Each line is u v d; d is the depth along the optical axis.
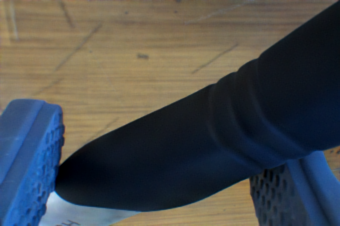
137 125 0.109
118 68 0.244
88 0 0.215
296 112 0.083
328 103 0.080
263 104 0.086
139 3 0.221
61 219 0.128
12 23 0.216
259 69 0.088
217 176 0.101
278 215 0.099
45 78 0.239
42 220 0.129
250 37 0.247
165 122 0.102
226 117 0.091
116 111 0.264
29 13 0.214
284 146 0.091
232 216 0.359
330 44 0.077
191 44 0.242
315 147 0.091
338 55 0.076
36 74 0.237
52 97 0.248
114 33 0.229
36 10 0.214
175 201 0.111
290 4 0.238
